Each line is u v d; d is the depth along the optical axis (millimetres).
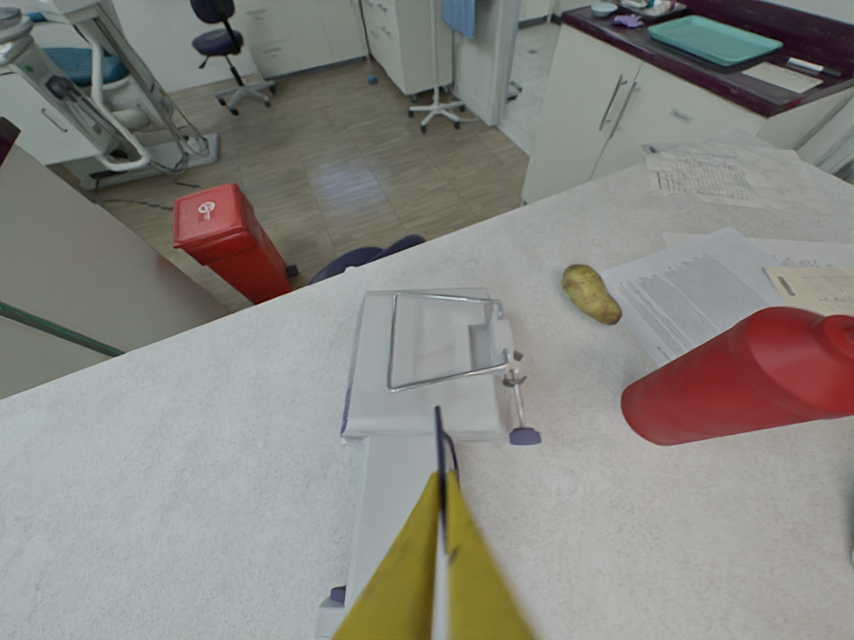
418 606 62
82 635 276
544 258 488
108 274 912
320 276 1030
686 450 334
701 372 243
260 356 418
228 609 281
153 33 2662
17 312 633
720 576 278
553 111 1322
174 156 2284
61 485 343
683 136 903
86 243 881
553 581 282
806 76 757
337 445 352
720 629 260
